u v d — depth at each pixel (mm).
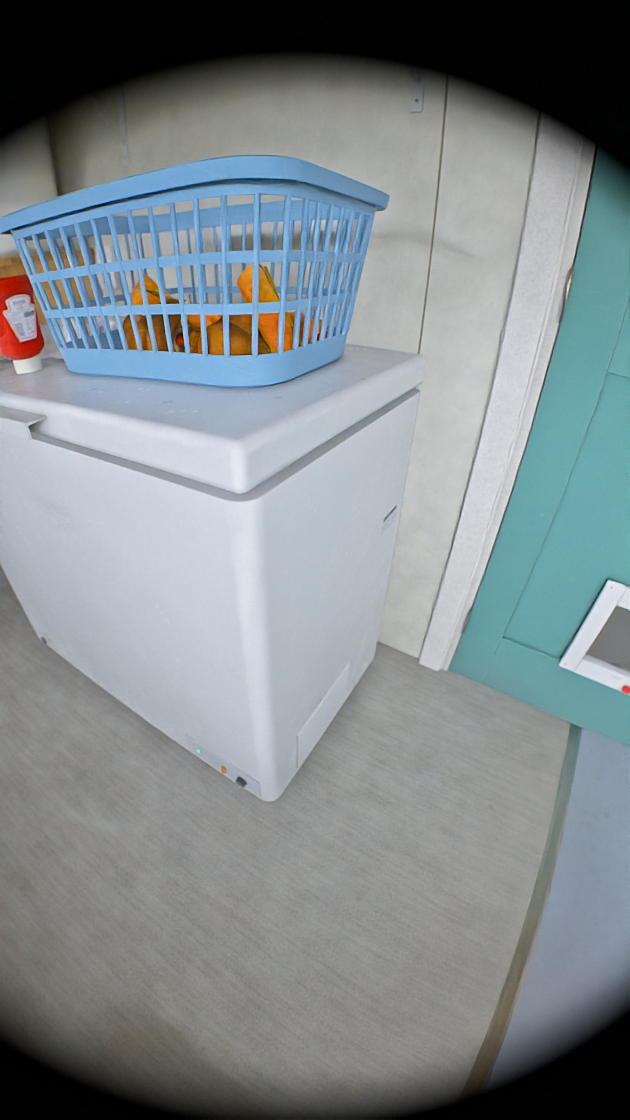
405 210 662
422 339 789
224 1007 648
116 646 885
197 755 1005
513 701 1170
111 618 809
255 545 475
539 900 771
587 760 1016
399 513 925
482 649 1138
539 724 1108
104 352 576
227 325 462
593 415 698
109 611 795
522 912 759
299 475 493
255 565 492
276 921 770
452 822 919
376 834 905
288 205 376
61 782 983
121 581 688
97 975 674
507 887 800
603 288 572
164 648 741
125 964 695
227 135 718
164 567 583
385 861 859
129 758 1043
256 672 616
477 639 1129
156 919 764
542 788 967
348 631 911
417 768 1026
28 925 730
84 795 961
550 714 1131
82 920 750
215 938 742
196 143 757
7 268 881
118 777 1002
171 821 924
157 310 486
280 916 777
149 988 666
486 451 832
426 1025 618
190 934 746
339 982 683
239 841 894
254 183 349
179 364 530
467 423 836
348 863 858
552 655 1028
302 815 941
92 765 1023
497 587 1009
